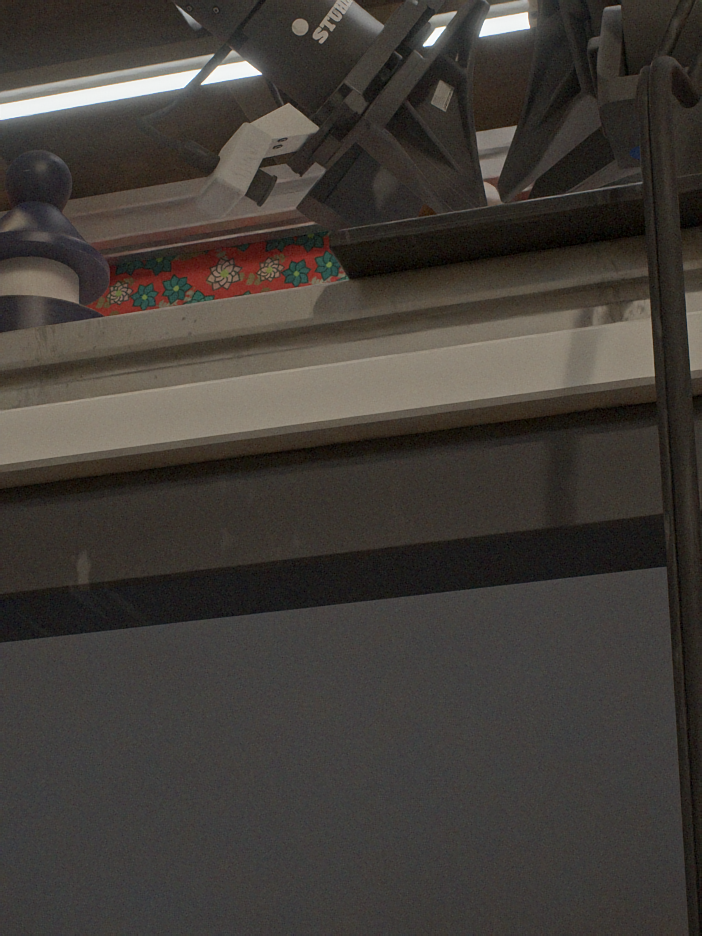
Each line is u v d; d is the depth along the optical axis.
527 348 0.603
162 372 0.647
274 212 1.756
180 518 0.625
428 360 0.610
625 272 0.617
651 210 0.542
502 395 0.600
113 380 0.651
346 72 1.182
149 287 1.810
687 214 0.612
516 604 0.728
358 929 1.112
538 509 0.596
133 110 4.456
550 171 1.190
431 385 0.607
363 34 1.186
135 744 0.854
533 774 0.889
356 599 0.633
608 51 0.731
